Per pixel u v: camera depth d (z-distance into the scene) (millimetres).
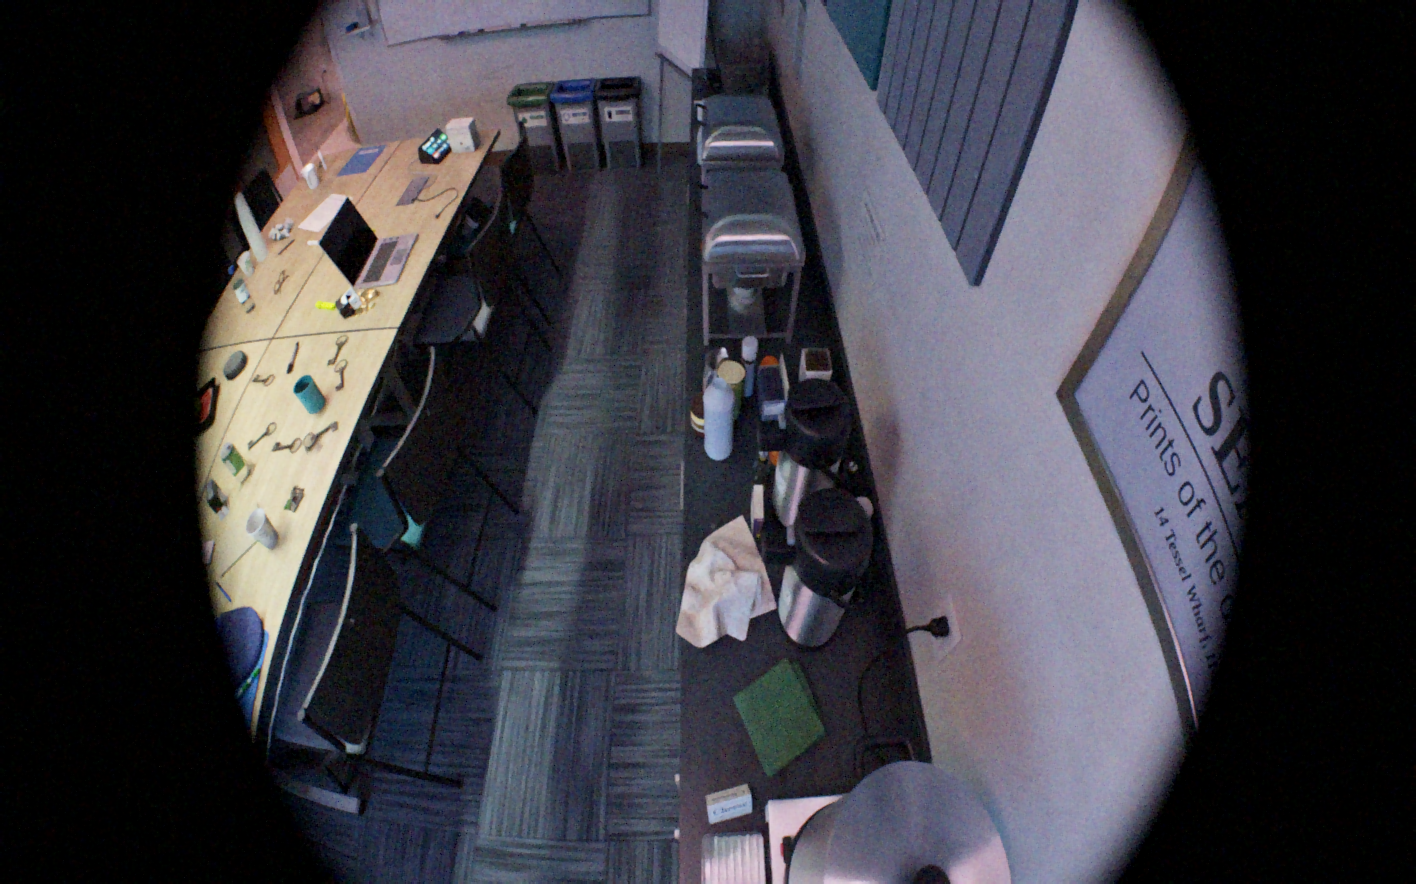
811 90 1840
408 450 1398
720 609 1095
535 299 2815
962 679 788
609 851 1560
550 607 2017
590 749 1734
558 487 2331
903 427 1045
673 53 3199
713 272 1426
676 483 2354
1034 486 605
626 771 1699
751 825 908
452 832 1556
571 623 1984
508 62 3517
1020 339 630
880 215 1153
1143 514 417
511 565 2113
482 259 1968
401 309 1888
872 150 1189
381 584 1288
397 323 1843
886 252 1122
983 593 729
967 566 779
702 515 1272
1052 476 568
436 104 3663
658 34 3307
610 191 3781
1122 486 446
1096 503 492
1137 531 425
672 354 2823
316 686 991
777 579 1182
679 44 3104
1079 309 513
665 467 2402
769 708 1014
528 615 1996
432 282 3175
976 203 697
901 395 1053
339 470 1484
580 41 3466
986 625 718
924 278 925
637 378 2718
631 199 3717
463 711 1780
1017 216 622
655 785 1677
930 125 832
